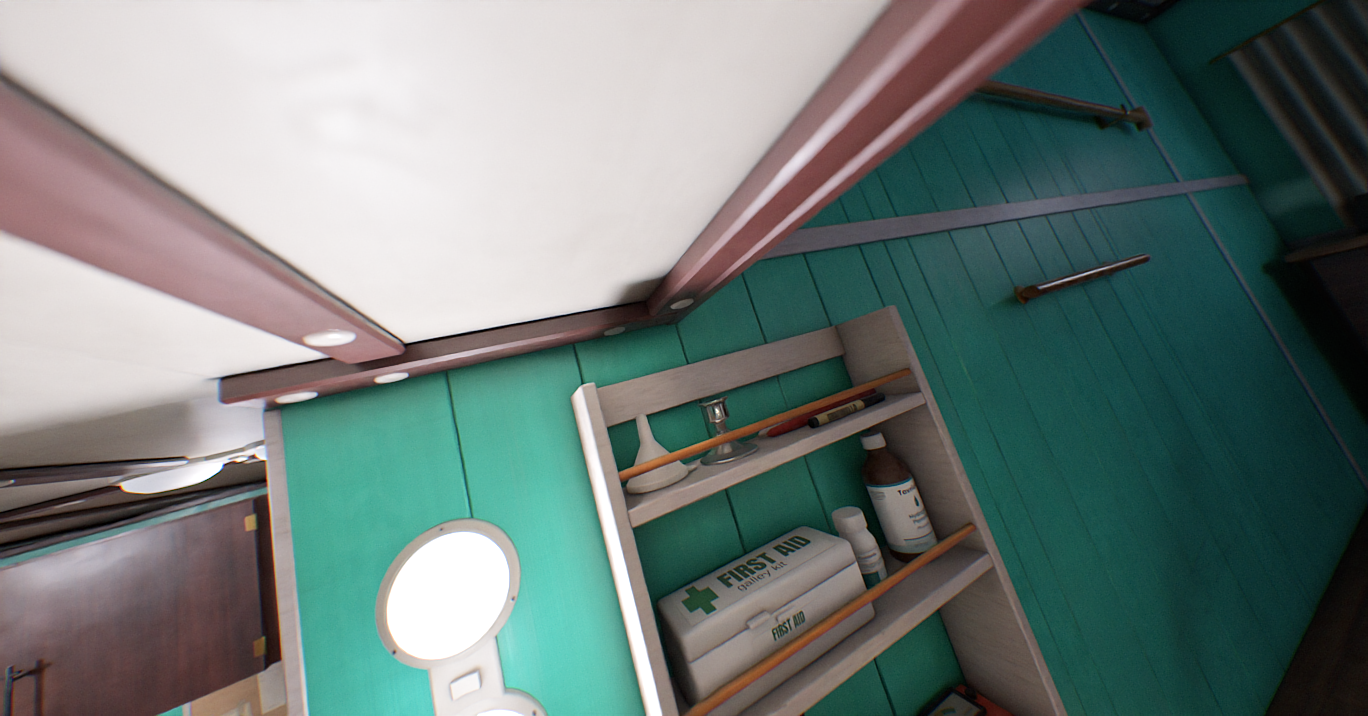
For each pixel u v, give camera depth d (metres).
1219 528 0.832
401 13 0.102
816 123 0.180
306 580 0.340
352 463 0.373
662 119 0.170
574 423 0.452
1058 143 1.106
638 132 0.174
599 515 0.420
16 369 0.217
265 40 0.100
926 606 0.411
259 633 1.114
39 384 0.241
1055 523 0.670
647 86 0.150
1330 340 1.403
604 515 0.377
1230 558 0.814
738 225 0.257
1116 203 1.110
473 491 0.400
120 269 0.149
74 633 1.005
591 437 0.349
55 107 0.101
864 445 0.525
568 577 0.406
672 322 0.510
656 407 0.474
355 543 0.357
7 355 0.202
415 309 0.295
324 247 0.190
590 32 0.122
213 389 0.339
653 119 0.168
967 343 0.726
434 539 0.367
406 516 0.375
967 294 0.768
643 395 0.473
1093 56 1.412
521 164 0.172
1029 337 0.797
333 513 0.358
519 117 0.147
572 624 0.396
